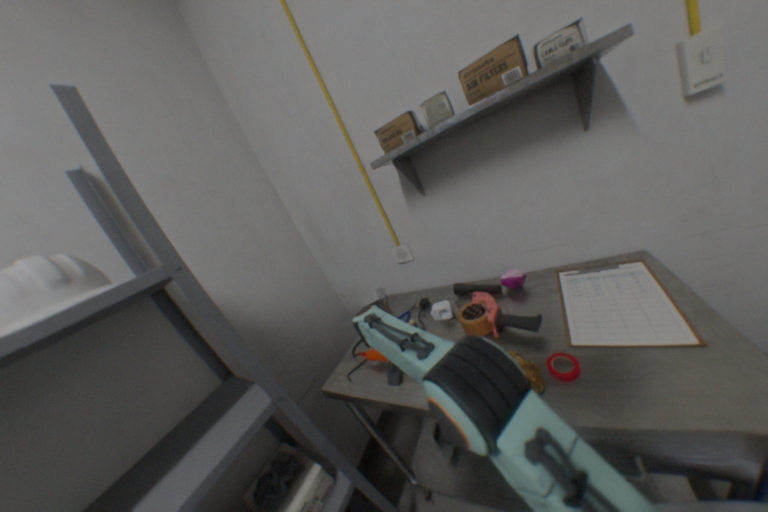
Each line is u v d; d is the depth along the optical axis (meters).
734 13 0.352
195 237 0.771
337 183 0.934
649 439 0.284
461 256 0.854
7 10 0.472
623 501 0.099
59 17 0.543
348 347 1.248
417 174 0.782
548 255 0.722
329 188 0.963
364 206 0.931
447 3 0.541
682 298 0.419
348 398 0.622
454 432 0.136
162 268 0.422
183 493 0.361
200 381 0.676
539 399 0.137
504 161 0.657
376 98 0.722
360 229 0.994
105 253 0.562
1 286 0.293
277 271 1.012
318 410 0.996
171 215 0.722
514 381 0.142
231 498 0.638
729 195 0.468
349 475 0.643
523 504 0.642
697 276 0.566
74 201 0.525
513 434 0.123
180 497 0.354
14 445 0.363
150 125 0.715
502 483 0.719
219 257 0.824
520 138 0.614
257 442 0.758
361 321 0.323
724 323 0.336
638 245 0.602
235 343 0.499
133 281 0.379
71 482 0.401
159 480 0.409
